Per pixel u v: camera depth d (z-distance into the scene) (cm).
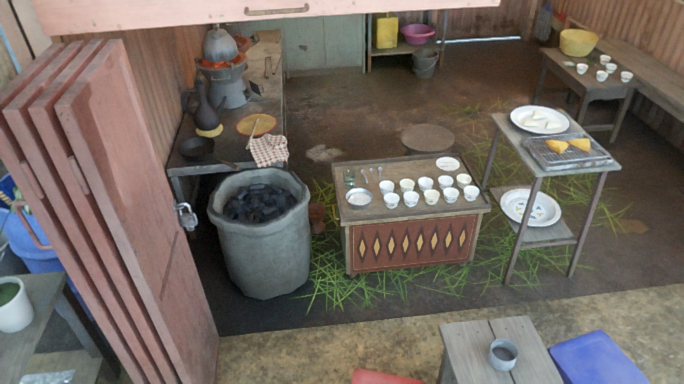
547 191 252.5
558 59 293.7
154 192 124.0
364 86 364.6
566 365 141.7
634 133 298.5
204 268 214.1
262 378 169.3
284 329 186.3
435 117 321.7
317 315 191.3
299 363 173.9
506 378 126.5
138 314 115.2
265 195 185.1
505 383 125.4
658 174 262.1
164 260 127.5
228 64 245.6
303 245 190.5
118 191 100.3
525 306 191.6
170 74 226.8
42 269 169.5
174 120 226.6
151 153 122.8
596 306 190.3
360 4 107.3
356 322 188.4
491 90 353.3
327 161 281.8
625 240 220.5
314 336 183.2
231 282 206.9
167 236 132.0
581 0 365.6
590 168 163.5
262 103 250.2
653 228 226.5
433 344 178.7
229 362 174.9
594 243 219.6
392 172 206.3
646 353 171.9
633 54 298.4
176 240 137.5
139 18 103.5
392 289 201.2
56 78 88.6
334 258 216.6
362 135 305.1
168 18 104.3
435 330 183.8
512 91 351.2
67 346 181.8
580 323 183.9
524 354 132.3
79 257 104.3
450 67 390.1
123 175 103.7
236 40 288.2
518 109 195.2
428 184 195.7
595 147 173.0
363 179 202.7
